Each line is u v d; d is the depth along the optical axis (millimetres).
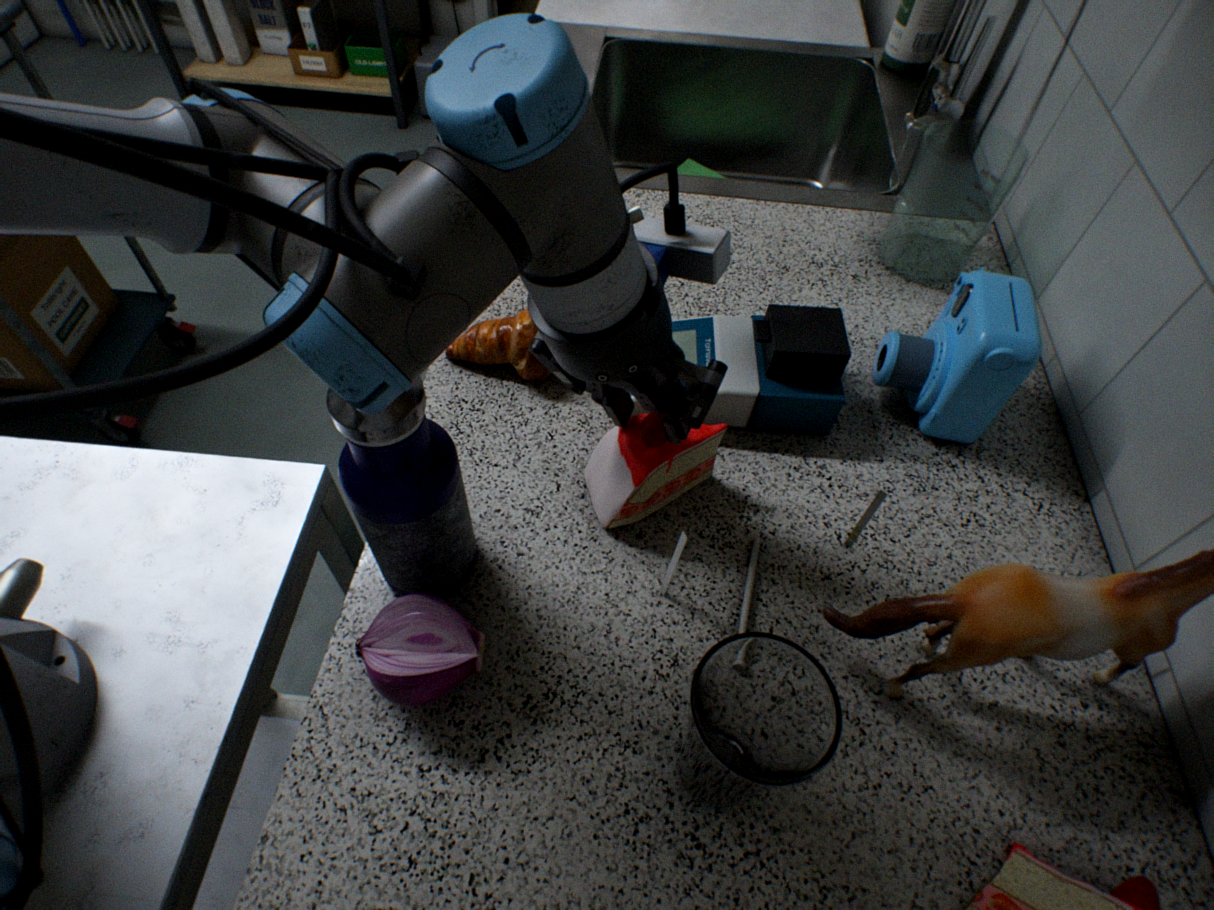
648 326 378
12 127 138
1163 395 514
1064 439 618
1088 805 444
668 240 425
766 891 414
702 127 1144
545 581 529
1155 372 524
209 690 464
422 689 431
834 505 573
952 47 845
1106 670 481
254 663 478
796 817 437
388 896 409
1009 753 462
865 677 490
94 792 427
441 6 2600
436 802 439
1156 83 562
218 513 544
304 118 2555
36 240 1539
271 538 532
